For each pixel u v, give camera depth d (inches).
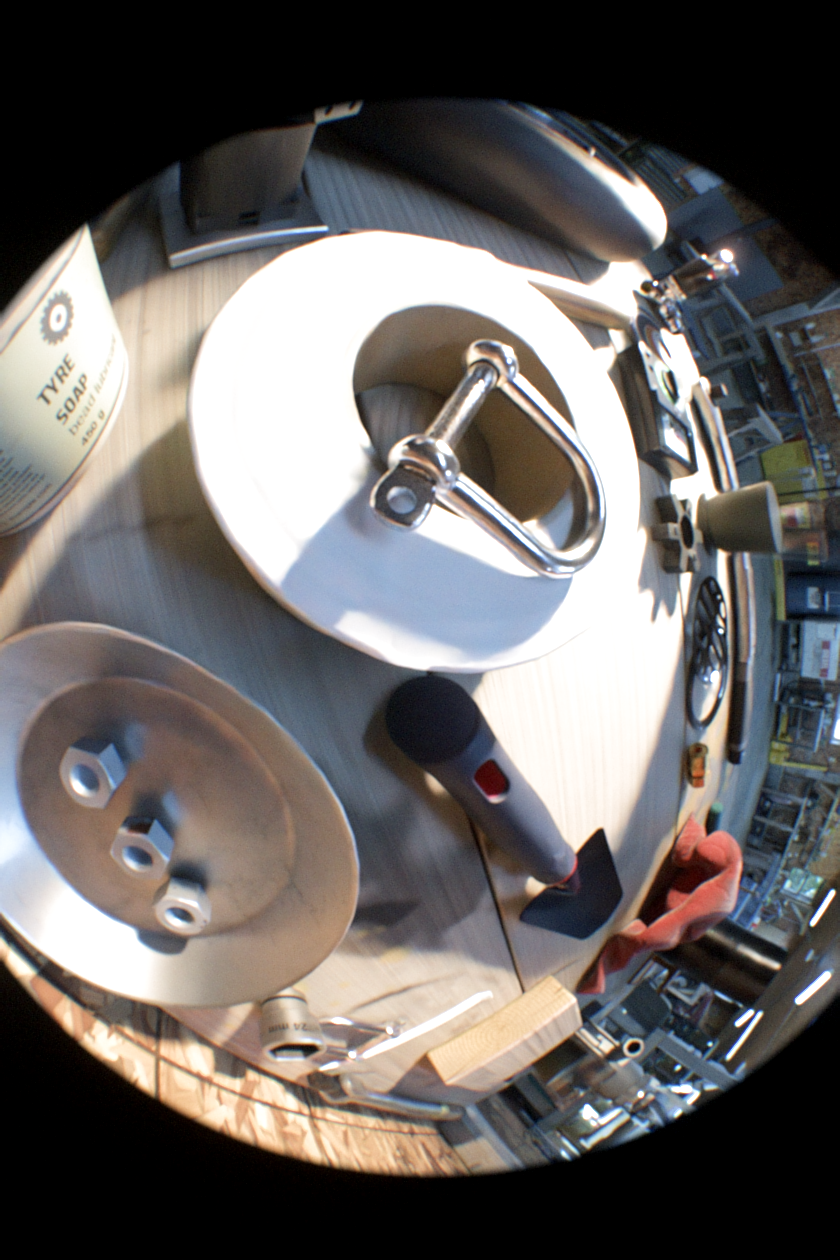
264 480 2.51
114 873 3.02
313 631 4.80
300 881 4.10
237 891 3.90
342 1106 5.43
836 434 85.42
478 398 2.88
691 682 9.74
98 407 2.55
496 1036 6.69
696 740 10.87
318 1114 4.14
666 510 8.17
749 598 11.10
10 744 2.24
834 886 107.65
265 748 3.79
